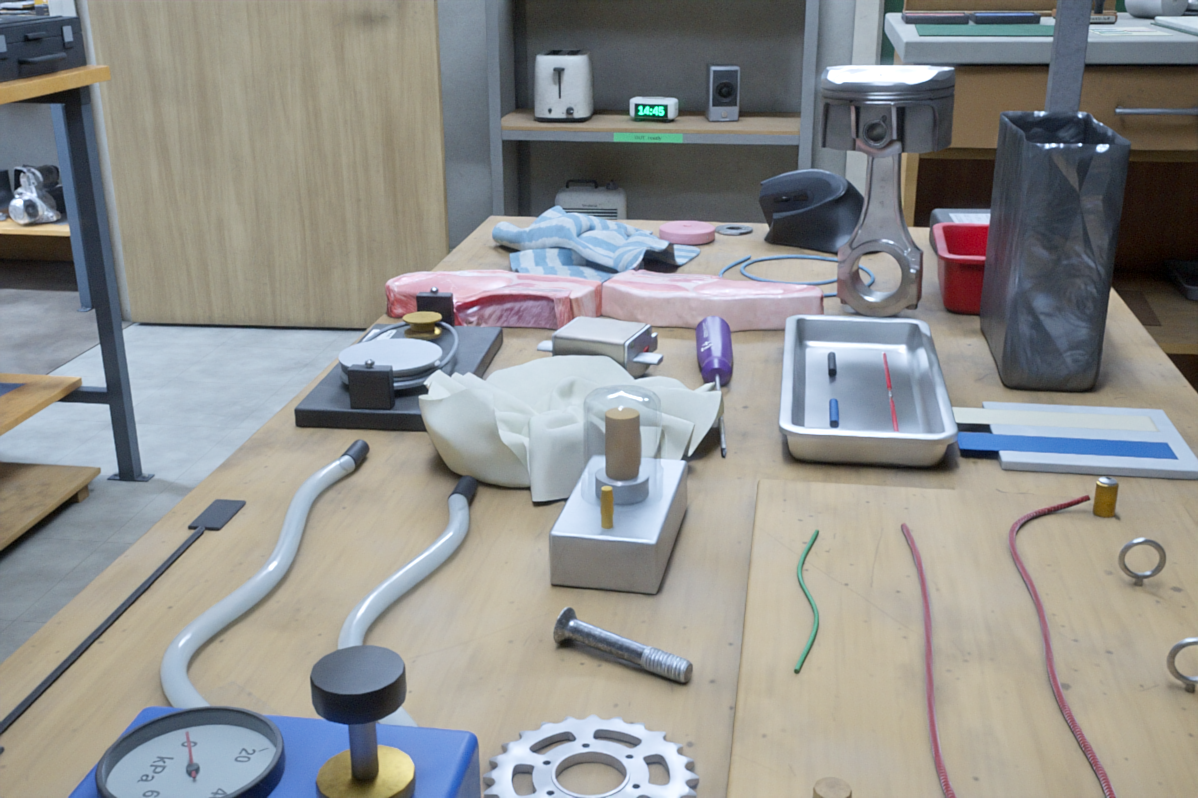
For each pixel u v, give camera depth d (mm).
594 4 4099
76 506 2719
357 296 3816
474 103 4261
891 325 876
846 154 4130
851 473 690
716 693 496
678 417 704
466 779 390
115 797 365
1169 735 450
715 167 4216
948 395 740
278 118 3658
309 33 3570
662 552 574
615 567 565
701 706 487
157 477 2857
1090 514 614
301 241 3775
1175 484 676
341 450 724
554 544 568
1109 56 2023
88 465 2922
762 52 4074
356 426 752
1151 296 2475
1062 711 460
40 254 4663
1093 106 2072
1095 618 524
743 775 429
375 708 355
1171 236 2623
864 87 873
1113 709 464
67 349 3707
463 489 649
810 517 612
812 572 561
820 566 566
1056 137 883
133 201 3782
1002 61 2048
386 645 529
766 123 3894
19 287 4329
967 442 714
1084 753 440
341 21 3550
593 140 3852
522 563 596
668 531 589
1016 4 2489
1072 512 616
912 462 691
